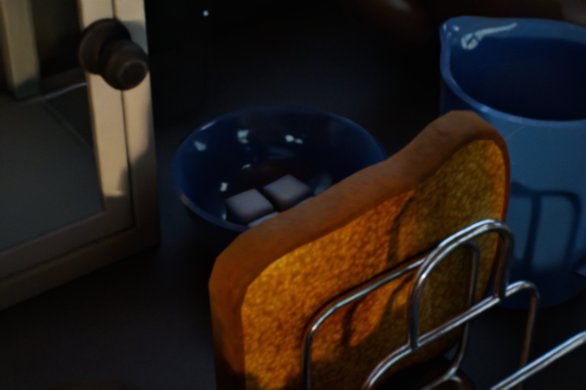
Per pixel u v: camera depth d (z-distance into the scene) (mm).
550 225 450
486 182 392
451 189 381
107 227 493
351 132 517
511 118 424
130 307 485
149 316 481
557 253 461
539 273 467
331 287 370
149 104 473
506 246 362
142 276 500
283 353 374
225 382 375
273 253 342
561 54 482
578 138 425
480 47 482
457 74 477
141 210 499
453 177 378
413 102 605
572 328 477
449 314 429
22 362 461
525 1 553
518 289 378
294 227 349
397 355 354
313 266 357
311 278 360
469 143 372
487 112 427
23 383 452
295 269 352
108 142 470
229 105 602
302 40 652
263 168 534
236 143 527
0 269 471
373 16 558
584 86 482
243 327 352
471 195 391
